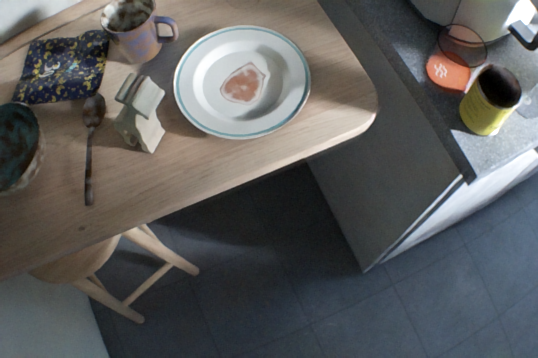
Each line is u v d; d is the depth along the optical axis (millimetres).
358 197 1149
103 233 570
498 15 563
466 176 597
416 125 691
